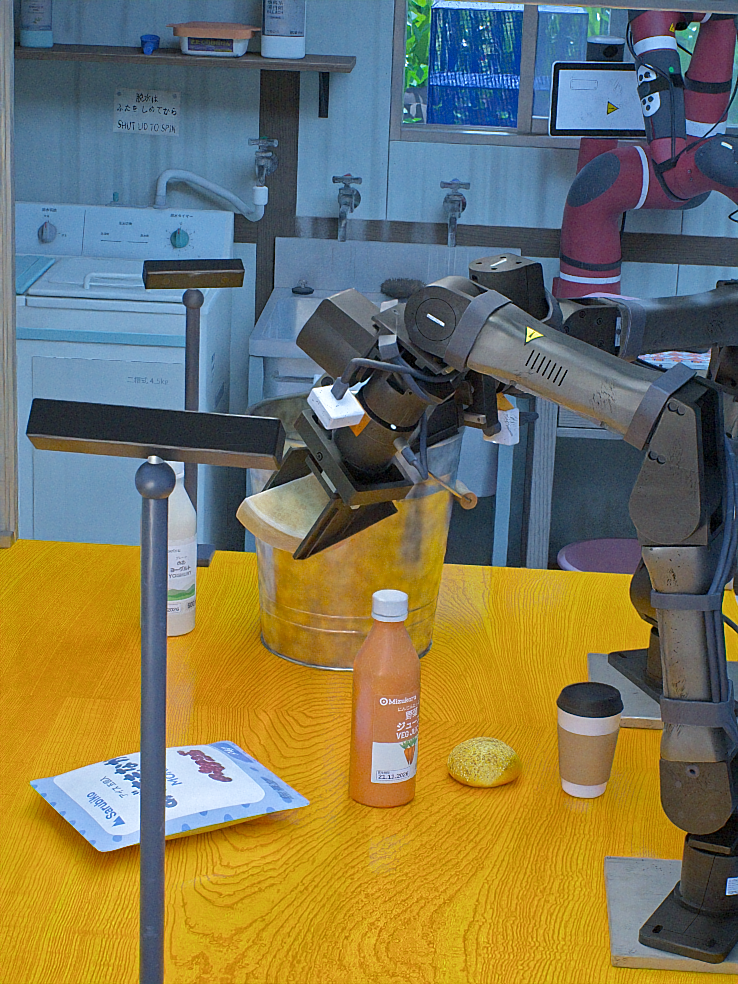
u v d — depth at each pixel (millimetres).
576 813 2078
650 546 1778
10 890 1883
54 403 1415
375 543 2351
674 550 1767
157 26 4743
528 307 2093
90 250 4767
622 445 4964
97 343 4425
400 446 1861
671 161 4293
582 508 5015
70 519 4539
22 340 4432
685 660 1793
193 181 4798
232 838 1998
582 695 2091
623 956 1790
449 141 4782
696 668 1791
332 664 2406
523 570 2763
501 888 1923
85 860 1944
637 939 1815
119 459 4493
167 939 1811
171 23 4648
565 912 1884
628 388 1751
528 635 2538
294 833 2013
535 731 2265
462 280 1833
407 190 4819
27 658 2407
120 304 4394
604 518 5019
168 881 1911
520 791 2121
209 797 1982
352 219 4843
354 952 1803
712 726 1792
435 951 1809
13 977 1741
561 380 1772
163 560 1433
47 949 1787
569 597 2671
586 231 4625
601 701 2070
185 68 4767
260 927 1838
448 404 2039
